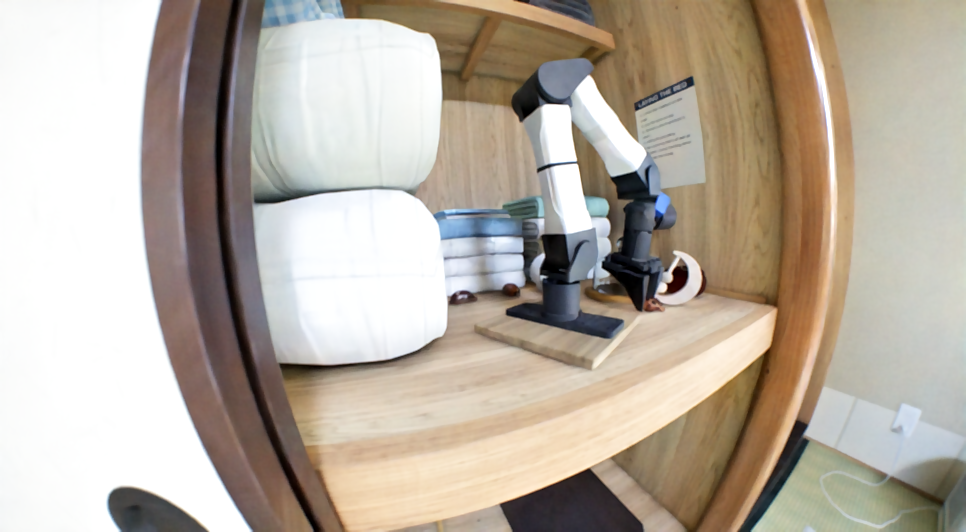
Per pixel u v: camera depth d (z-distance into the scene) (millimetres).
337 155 263
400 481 174
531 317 426
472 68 847
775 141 333
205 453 70
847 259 512
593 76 794
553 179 362
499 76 957
